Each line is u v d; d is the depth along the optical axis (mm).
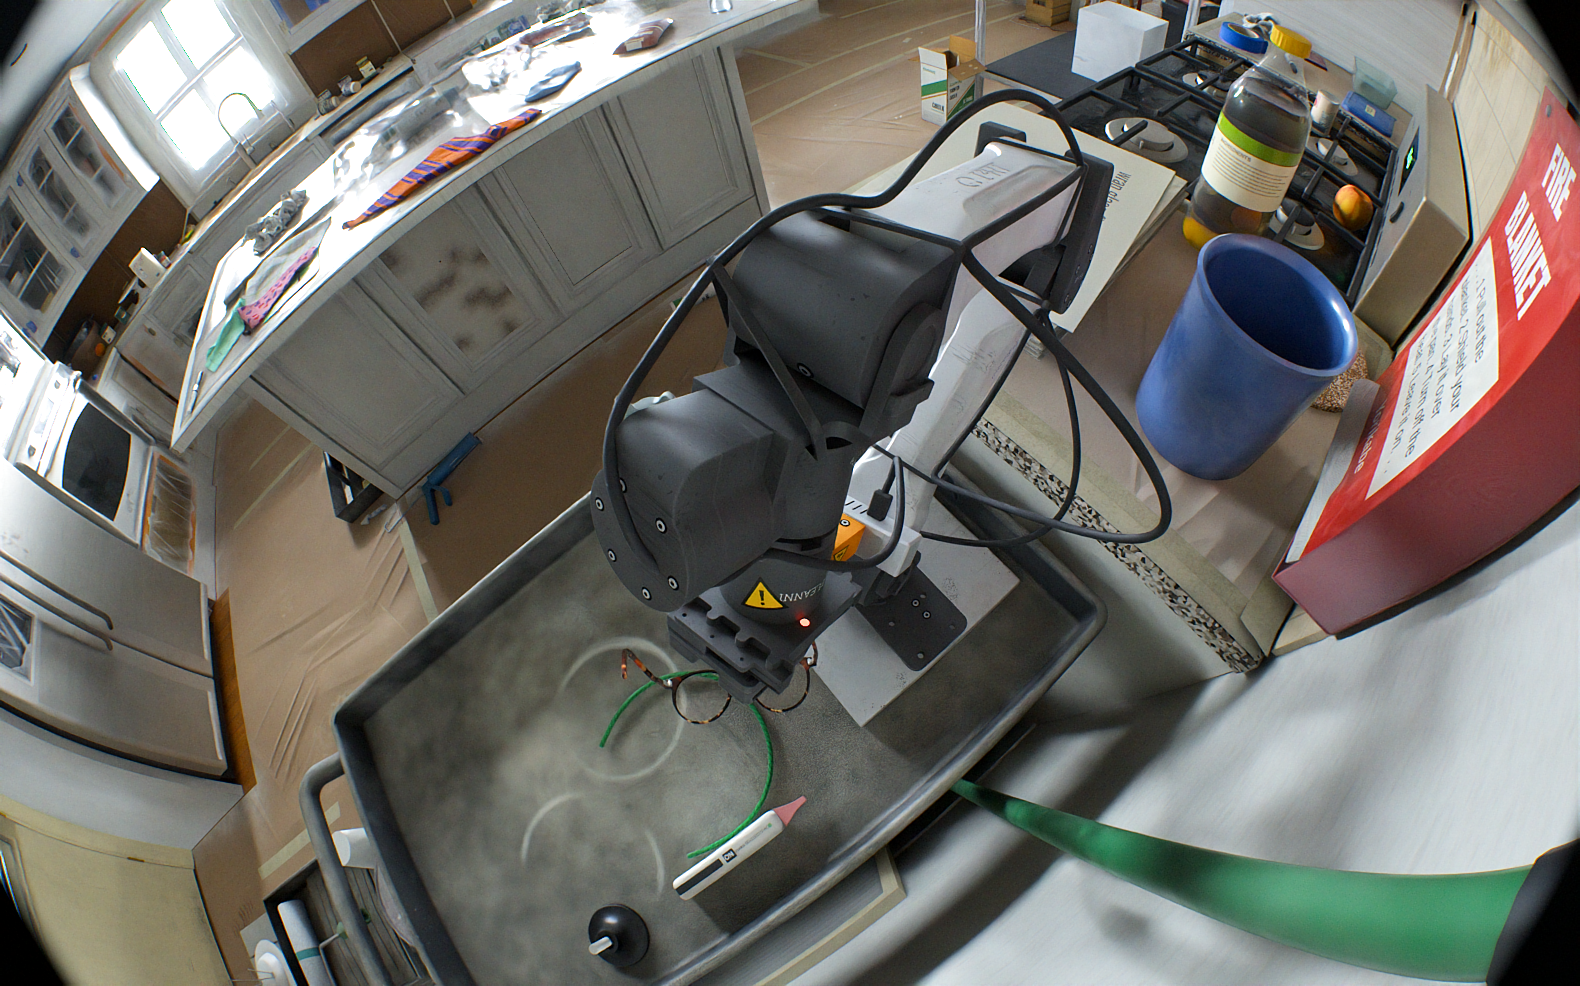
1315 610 253
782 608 268
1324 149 631
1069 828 244
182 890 990
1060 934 264
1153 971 163
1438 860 66
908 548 329
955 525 537
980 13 1870
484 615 593
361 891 648
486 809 491
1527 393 84
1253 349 275
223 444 2303
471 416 1799
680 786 479
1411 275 344
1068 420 449
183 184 1805
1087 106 766
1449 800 79
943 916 456
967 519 554
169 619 1340
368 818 452
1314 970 83
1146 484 408
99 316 1723
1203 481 398
